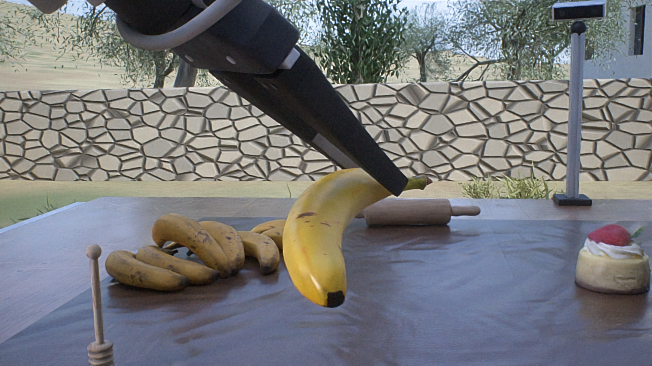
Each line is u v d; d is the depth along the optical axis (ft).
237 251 2.669
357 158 1.227
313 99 1.091
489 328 2.028
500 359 1.803
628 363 1.760
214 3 0.904
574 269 2.631
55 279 2.652
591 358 1.796
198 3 0.991
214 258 2.549
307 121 1.172
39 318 2.207
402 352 1.863
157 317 2.186
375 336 1.984
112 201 4.426
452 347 1.890
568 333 1.975
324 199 1.147
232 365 1.801
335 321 2.115
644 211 3.736
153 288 2.442
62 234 3.463
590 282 2.360
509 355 1.827
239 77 1.224
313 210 1.094
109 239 3.327
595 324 2.042
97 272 1.713
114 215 3.944
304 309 2.233
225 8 0.898
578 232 3.255
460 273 2.609
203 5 0.982
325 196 1.161
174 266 2.520
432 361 1.799
